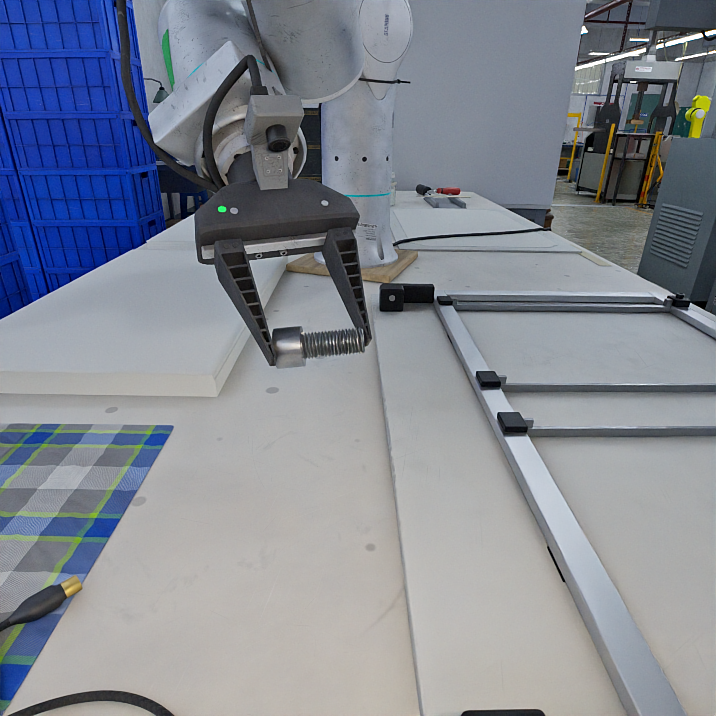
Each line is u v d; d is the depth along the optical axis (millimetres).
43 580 264
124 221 2567
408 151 2037
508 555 272
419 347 533
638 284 811
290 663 226
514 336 565
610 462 350
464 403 424
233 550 287
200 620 245
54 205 2532
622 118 12762
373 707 209
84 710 205
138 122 368
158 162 3729
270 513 316
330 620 247
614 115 7559
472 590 250
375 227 823
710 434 377
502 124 1985
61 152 2418
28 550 283
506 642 224
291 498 329
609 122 7710
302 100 468
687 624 232
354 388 471
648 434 376
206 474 351
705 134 2916
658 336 571
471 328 586
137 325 550
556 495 301
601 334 574
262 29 405
